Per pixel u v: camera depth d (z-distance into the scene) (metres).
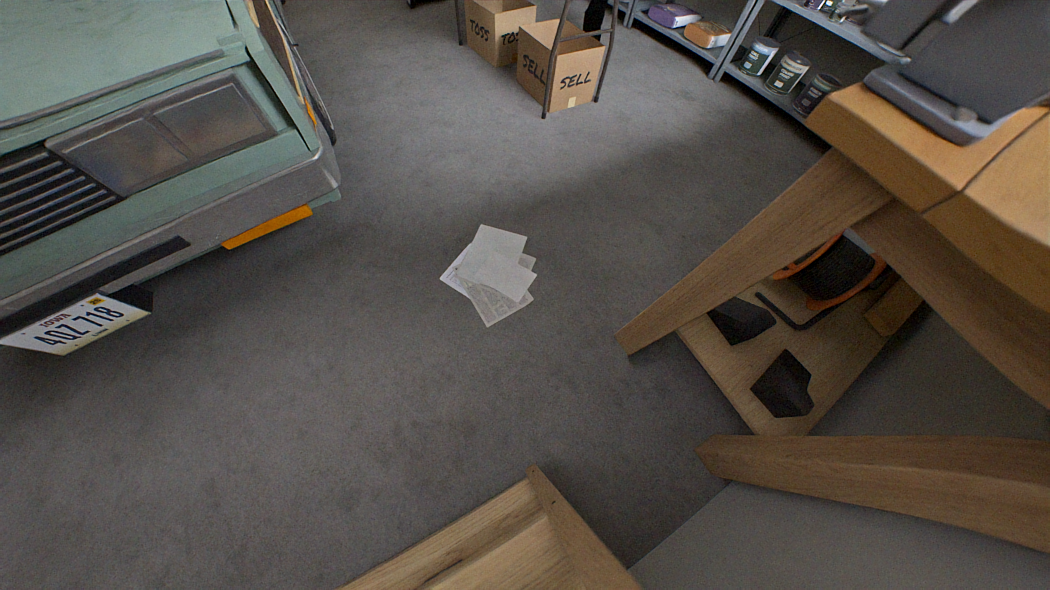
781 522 0.561
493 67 1.854
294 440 0.868
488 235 1.218
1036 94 0.201
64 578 0.675
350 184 1.362
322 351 0.997
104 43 0.455
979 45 0.212
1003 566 0.288
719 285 0.538
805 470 0.508
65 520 0.737
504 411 0.912
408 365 0.977
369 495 0.805
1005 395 0.447
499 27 1.645
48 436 0.843
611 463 0.842
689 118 1.618
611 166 1.415
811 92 1.409
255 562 0.721
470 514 0.676
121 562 0.699
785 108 1.536
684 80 1.820
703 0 1.954
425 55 1.941
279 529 0.760
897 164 0.231
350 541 0.753
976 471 0.278
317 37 2.134
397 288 1.109
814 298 0.761
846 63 1.441
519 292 1.096
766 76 1.677
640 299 1.087
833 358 0.778
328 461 0.843
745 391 0.743
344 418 0.900
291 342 1.011
